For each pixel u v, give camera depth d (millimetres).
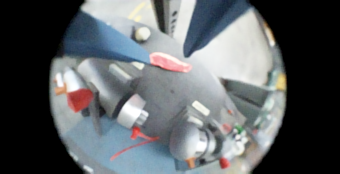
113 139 179
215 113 253
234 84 717
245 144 887
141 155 195
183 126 179
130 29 134
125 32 134
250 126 1162
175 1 152
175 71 198
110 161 89
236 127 269
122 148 172
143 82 209
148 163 172
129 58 57
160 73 200
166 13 243
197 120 229
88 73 80
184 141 132
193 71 197
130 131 280
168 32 471
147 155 211
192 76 202
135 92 220
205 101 231
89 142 84
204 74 199
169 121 260
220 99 229
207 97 225
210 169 284
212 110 246
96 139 118
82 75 72
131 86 193
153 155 226
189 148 109
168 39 168
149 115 251
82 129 92
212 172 240
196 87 213
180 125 194
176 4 176
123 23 138
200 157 104
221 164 53
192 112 236
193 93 220
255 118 279
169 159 239
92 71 88
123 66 179
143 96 224
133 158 160
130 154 170
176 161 151
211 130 296
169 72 199
